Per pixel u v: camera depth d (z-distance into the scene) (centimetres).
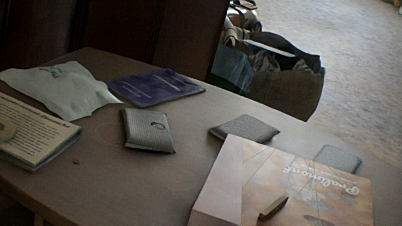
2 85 100.4
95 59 122.4
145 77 118.6
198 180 88.4
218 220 73.0
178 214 78.9
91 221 72.4
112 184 81.5
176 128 102.5
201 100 116.4
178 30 142.6
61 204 74.0
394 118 258.8
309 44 336.5
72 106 98.2
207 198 76.3
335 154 105.0
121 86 111.6
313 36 356.5
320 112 241.8
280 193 82.1
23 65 146.7
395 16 510.9
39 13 144.7
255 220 74.3
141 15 135.6
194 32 148.3
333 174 91.4
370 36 402.0
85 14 151.1
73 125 89.4
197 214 73.4
